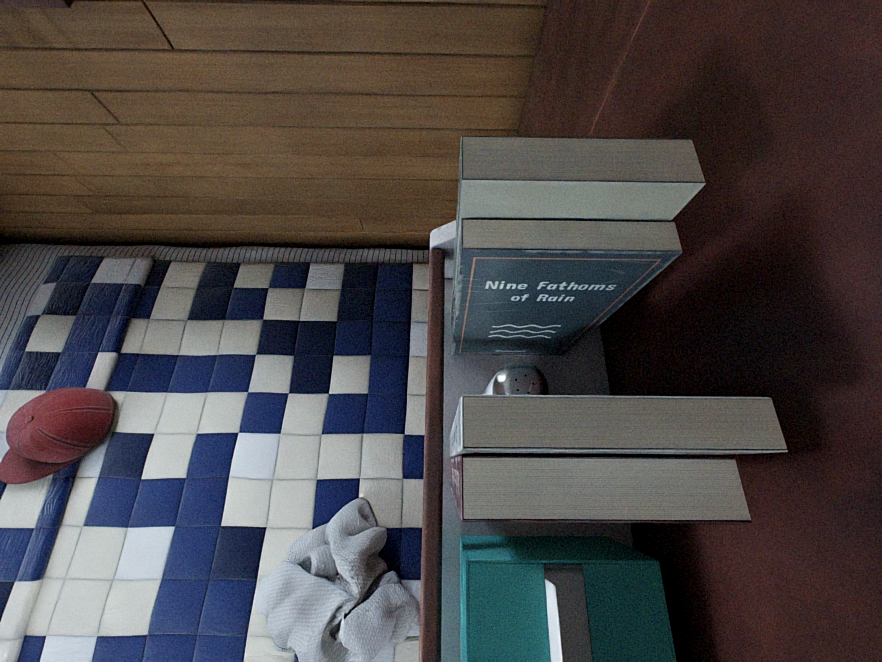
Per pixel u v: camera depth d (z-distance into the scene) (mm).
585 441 110
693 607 209
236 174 849
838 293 134
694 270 211
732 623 181
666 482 128
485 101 674
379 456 848
